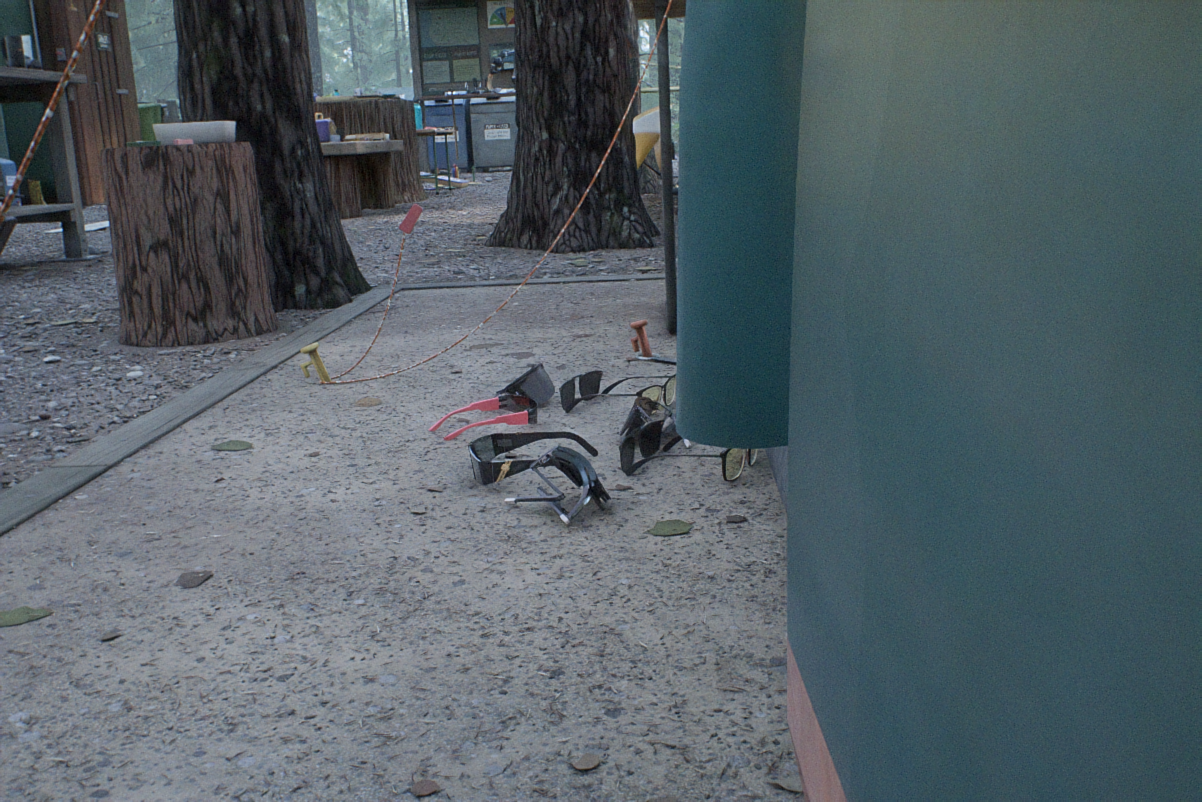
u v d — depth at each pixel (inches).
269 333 108.53
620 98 174.54
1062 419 12.31
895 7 18.65
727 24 25.05
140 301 103.94
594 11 170.30
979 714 14.82
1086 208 11.57
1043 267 12.70
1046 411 12.74
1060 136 12.30
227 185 103.94
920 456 17.59
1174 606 9.99
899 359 18.58
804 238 24.42
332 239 131.34
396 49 1358.30
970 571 15.36
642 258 158.57
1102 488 11.38
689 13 25.99
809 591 24.32
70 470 63.09
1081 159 11.77
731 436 26.88
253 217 107.20
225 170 103.65
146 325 104.16
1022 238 13.30
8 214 176.70
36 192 389.93
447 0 519.73
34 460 66.71
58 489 59.55
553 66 171.55
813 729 23.75
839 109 21.93
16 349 106.60
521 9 173.28
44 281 167.14
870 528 20.22
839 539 22.10
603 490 51.31
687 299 27.00
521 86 176.89
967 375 15.39
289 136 123.01
